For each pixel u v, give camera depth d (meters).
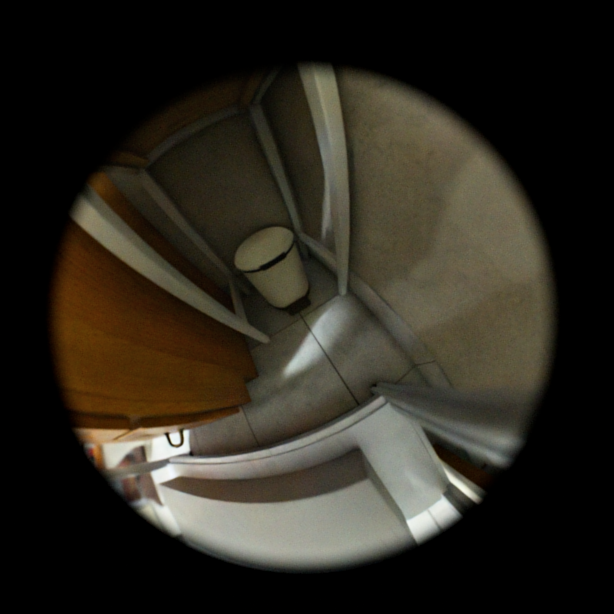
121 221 0.057
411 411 0.118
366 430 0.192
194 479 0.159
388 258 0.249
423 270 0.181
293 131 0.148
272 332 0.515
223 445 0.341
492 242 0.050
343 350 0.419
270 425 0.359
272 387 0.419
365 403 0.241
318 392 0.379
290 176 0.323
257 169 0.269
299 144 0.179
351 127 0.081
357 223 0.263
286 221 0.481
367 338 0.414
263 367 0.460
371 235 0.251
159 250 0.231
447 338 0.185
